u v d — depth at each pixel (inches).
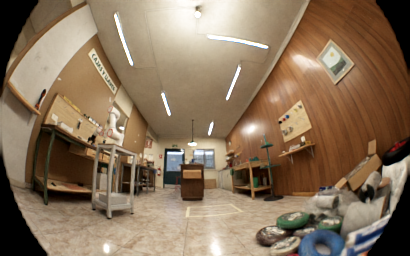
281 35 65.28
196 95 131.91
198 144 250.70
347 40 21.79
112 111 55.53
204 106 152.45
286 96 79.21
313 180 48.58
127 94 118.52
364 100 20.87
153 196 104.93
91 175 57.35
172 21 59.11
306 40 49.81
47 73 19.65
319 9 29.27
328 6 22.05
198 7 51.37
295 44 60.67
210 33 69.37
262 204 62.66
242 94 132.29
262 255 14.94
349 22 15.30
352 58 22.79
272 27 60.96
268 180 96.61
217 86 119.92
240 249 19.86
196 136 253.12
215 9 53.54
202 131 228.68
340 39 25.78
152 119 177.68
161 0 44.73
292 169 68.92
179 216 51.65
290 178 69.20
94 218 23.58
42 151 19.45
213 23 62.54
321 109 48.19
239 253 18.01
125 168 110.56
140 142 157.95
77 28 29.28
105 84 77.51
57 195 20.75
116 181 51.81
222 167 233.49
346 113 31.84
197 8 51.93
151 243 21.54
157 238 25.43
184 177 100.61
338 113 36.78
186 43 75.68
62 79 32.65
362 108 22.37
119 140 53.33
